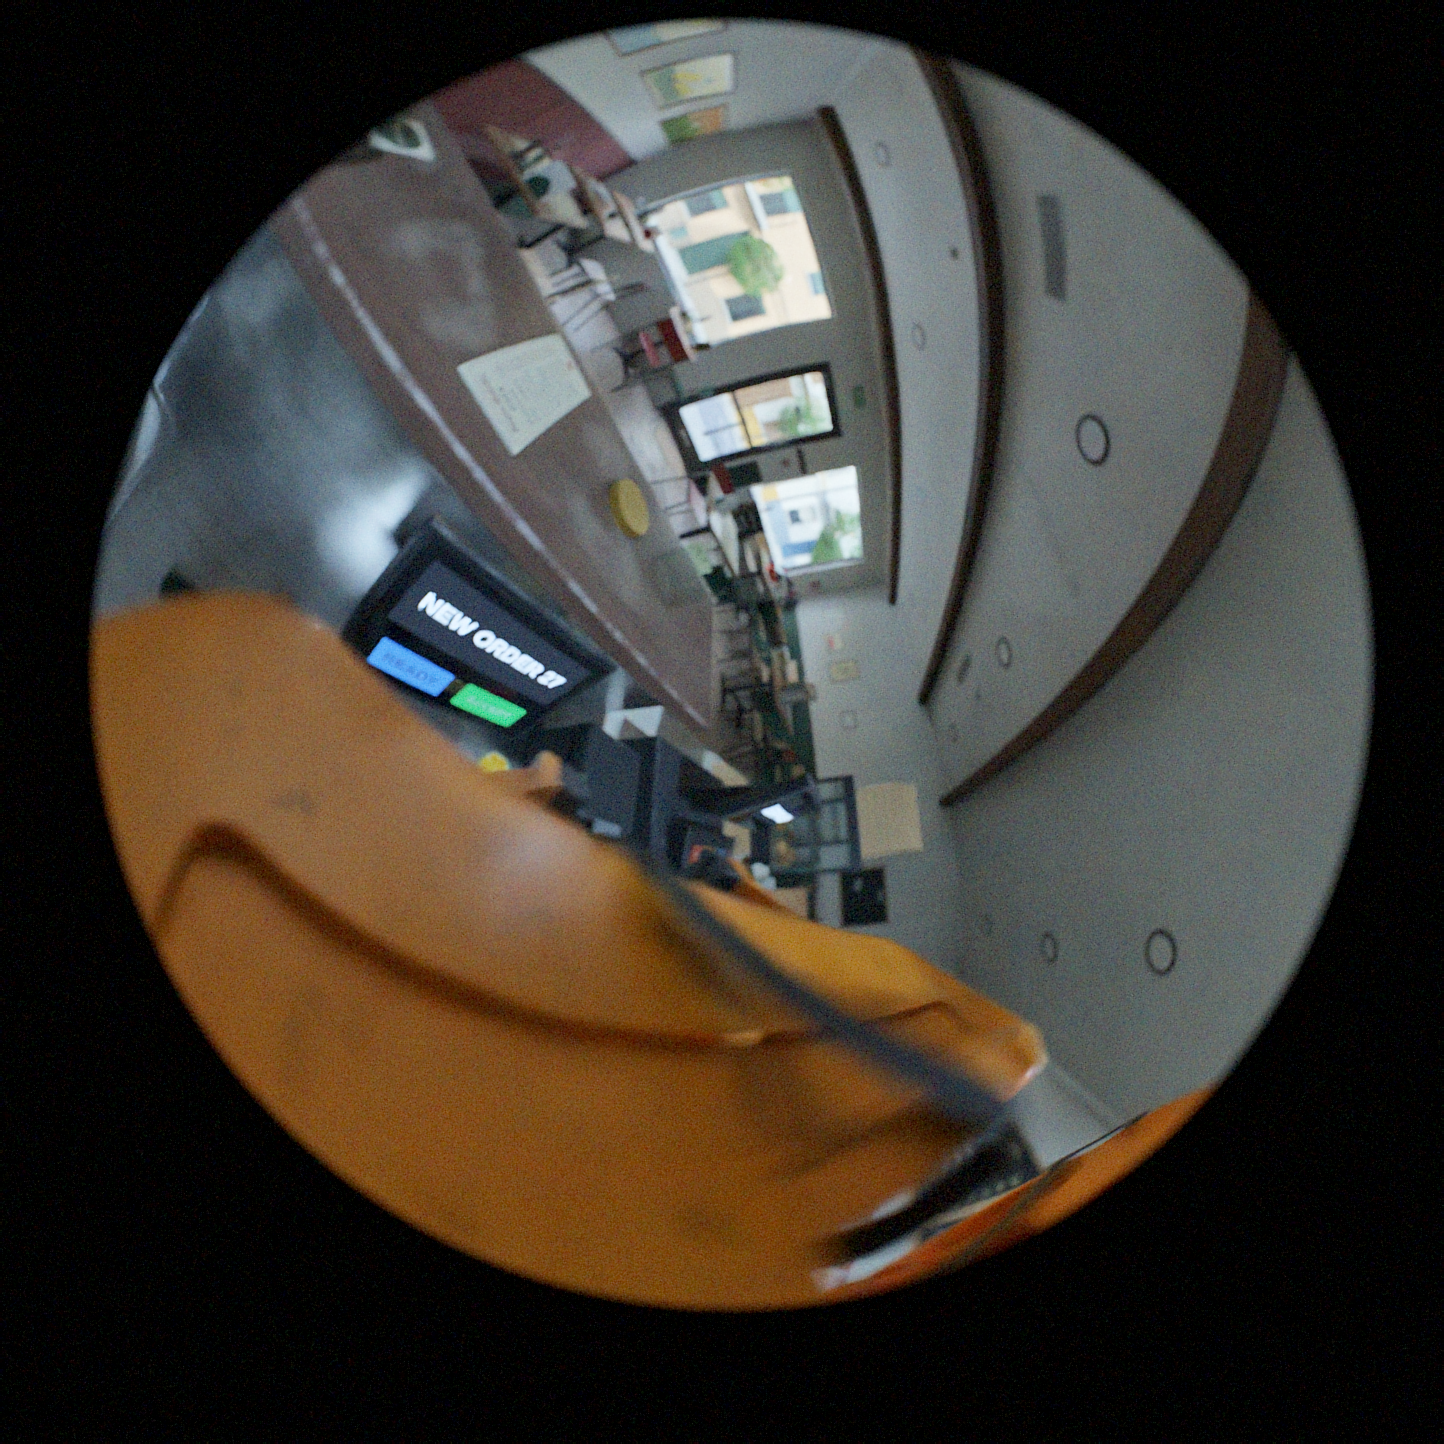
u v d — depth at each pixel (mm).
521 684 325
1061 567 1473
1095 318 465
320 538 193
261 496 111
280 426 107
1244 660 328
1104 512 992
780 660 5398
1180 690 679
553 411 296
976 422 1722
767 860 1432
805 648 6462
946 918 3566
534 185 393
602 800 453
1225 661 424
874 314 2632
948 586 3466
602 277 1621
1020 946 1836
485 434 214
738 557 6234
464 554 202
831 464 4622
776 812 706
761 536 5712
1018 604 2080
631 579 447
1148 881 703
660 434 3820
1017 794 2307
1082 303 472
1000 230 533
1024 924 1868
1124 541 910
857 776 5049
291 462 137
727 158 1099
